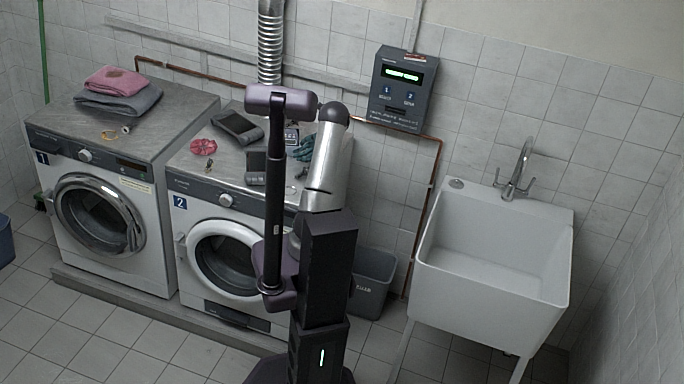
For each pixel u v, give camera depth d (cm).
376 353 289.1
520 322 219.5
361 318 304.7
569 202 252.0
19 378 259.0
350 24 237.2
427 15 225.5
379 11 230.1
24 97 326.3
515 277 261.3
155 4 262.3
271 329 270.7
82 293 299.0
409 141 260.1
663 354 184.8
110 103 250.8
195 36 265.2
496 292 213.8
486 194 254.0
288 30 247.9
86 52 292.0
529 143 221.7
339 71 251.2
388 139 263.1
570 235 239.6
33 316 285.0
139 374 267.4
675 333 180.6
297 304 184.5
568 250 234.2
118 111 251.3
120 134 241.0
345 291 176.1
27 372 261.8
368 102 243.0
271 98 133.8
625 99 219.0
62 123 242.6
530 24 215.1
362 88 248.2
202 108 262.4
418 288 226.8
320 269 166.0
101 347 276.1
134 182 241.3
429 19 226.2
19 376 259.7
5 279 300.4
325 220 161.1
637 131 224.5
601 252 261.5
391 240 298.4
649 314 207.8
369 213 292.6
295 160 240.1
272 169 145.1
